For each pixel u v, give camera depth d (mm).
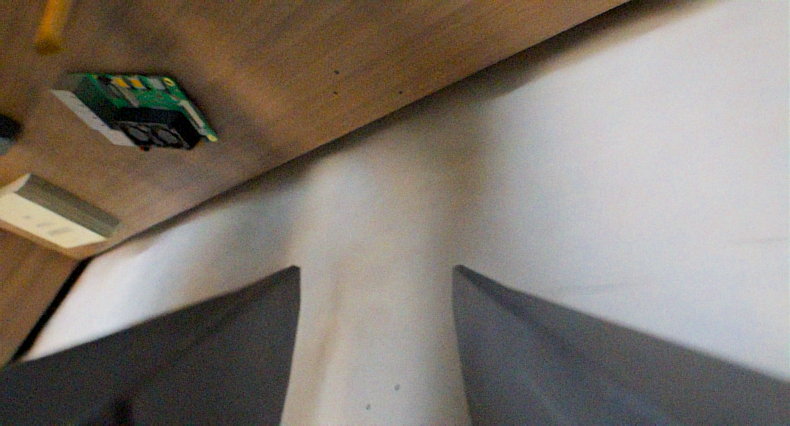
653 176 132
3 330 655
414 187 215
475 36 178
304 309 221
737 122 123
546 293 134
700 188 120
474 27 175
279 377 87
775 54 127
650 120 143
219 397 58
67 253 701
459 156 204
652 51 160
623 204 133
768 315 95
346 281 209
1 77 289
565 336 55
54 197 440
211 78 240
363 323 184
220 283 315
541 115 181
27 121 336
